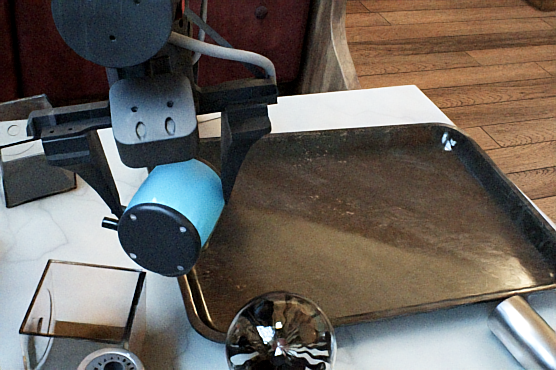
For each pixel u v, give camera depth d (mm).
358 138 865
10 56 1131
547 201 2161
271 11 1257
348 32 2954
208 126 881
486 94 2673
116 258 676
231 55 447
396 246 740
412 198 812
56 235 690
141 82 397
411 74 2722
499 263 741
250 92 487
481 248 757
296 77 1384
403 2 3305
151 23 357
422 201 810
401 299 679
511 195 805
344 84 1236
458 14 3277
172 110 387
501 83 2764
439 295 690
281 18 1274
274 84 483
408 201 806
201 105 480
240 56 452
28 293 627
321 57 1306
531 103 2663
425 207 802
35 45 1131
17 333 591
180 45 429
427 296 687
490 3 3446
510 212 801
